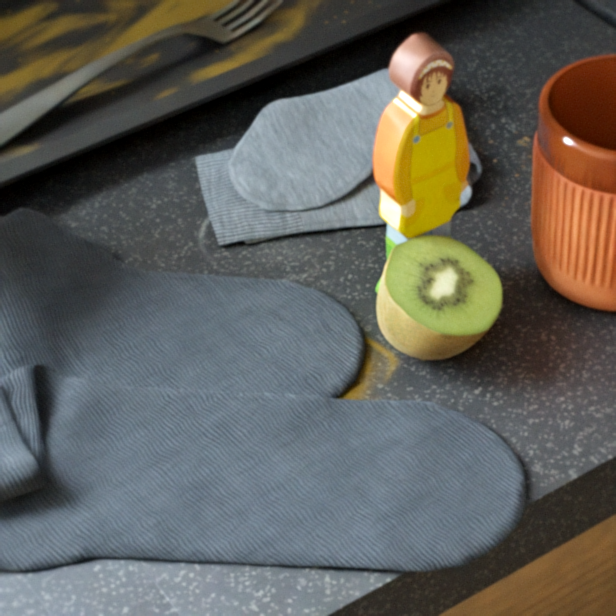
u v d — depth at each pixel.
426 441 0.729
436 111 0.733
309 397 0.746
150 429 0.735
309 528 0.696
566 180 0.748
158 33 0.929
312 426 0.736
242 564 0.687
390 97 0.884
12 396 0.738
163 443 0.730
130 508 0.703
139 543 0.691
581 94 0.787
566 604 0.823
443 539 0.692
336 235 0.835
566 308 0.795
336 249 0.827
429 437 0.731
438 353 0.748
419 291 0.746
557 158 0.746
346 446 0.728
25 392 0.739
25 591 0.678
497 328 0.786
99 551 0.689
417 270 0.754
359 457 0.723
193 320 0.786
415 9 0.942
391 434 0.732
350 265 0.819
